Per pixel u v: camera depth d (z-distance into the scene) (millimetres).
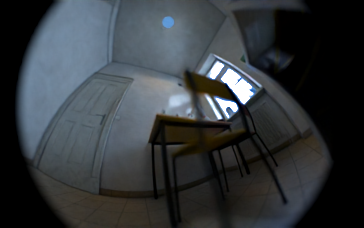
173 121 652
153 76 2353
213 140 282
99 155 591
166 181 327
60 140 323
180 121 672
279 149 545
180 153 341
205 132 1017
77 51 549
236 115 1331
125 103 1287
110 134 841
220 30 1690
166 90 2124
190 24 1647
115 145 793
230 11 181
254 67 380
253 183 334
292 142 395
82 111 754
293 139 393
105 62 1614
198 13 1376
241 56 1173
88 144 591
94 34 735
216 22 1576
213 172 144
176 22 1569
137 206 330
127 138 939
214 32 1850
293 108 405
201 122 237
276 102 701
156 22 1481
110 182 480
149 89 1847
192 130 873
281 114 627
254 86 1156
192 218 207
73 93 738
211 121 796
